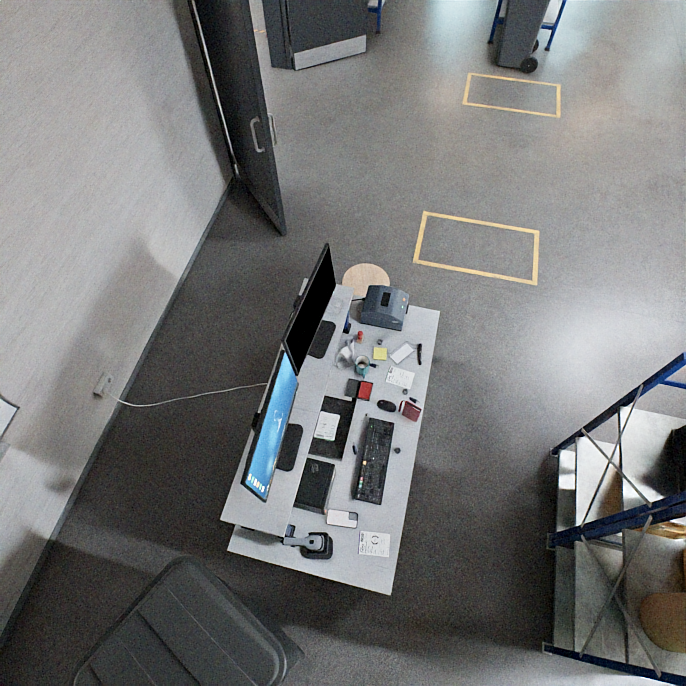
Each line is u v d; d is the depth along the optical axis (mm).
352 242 4246
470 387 3521
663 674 1652
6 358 2385
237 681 1668
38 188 2364
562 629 2619
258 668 1704
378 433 2467
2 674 2676
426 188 4568
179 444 3350
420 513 3083
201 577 1894
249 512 1964
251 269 4118
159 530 3063
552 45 5786
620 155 4759
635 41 5810
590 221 4318
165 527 3072
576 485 2746
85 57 2481
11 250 2282
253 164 4000
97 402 3221
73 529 3075
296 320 1958
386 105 5233
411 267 4092
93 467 3278
